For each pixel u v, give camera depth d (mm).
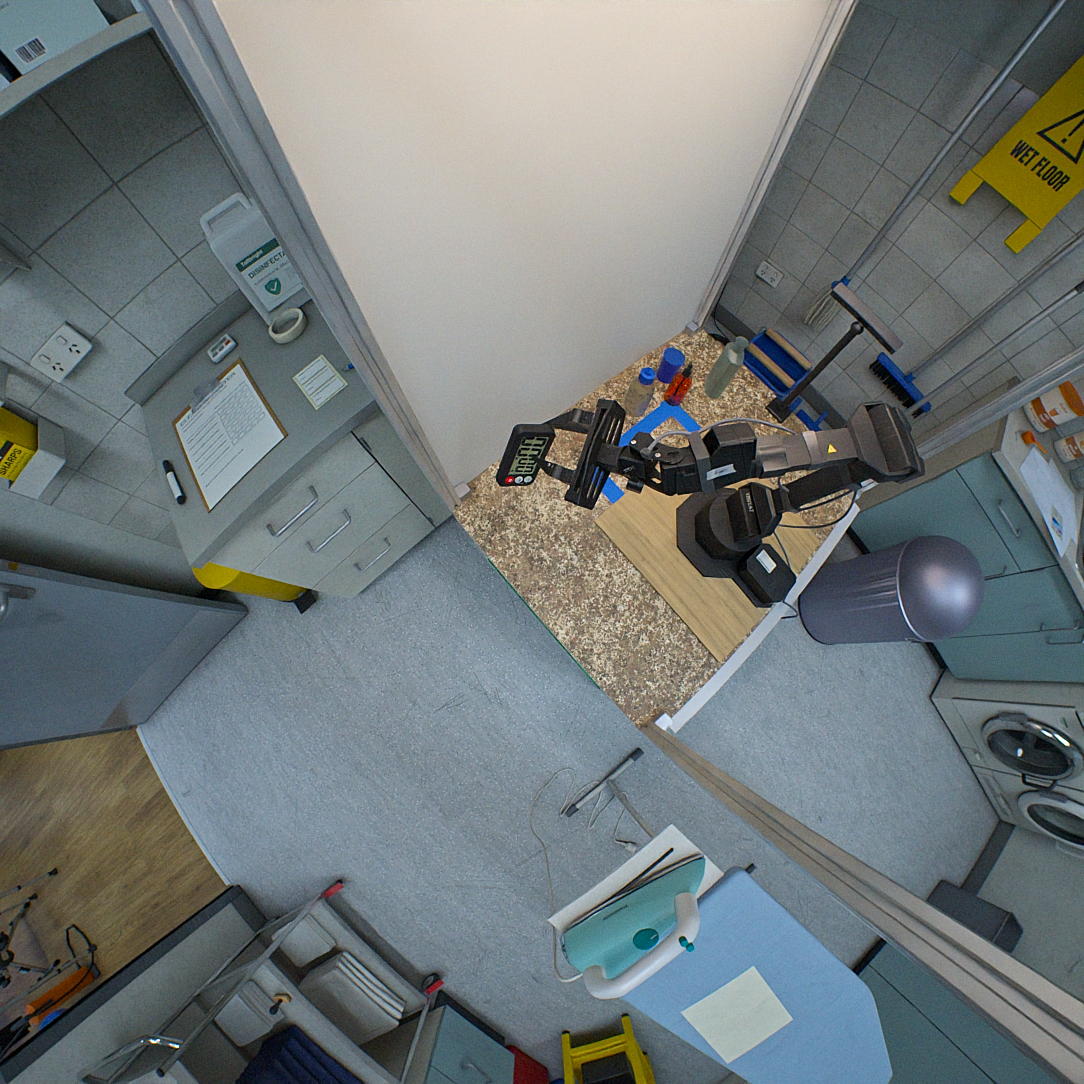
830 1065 332
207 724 1301
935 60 377
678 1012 406
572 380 757
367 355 344
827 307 1194
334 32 109
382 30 120
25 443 416
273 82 115
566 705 1365
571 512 798
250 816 1207
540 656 1409
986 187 500
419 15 121
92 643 780
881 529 1265
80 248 349
